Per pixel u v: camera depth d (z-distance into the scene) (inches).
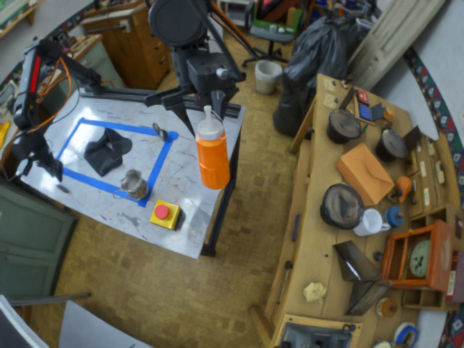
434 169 22.09
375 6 45.48
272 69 67.91
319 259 22.83
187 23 6.18
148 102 10.24
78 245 50.99
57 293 44.56
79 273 47.74
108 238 52.21
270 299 40.04
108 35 50.06
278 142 64.12
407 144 26.24
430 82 25.05
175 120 27.77
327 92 34.04
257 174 59.73
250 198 56.91
